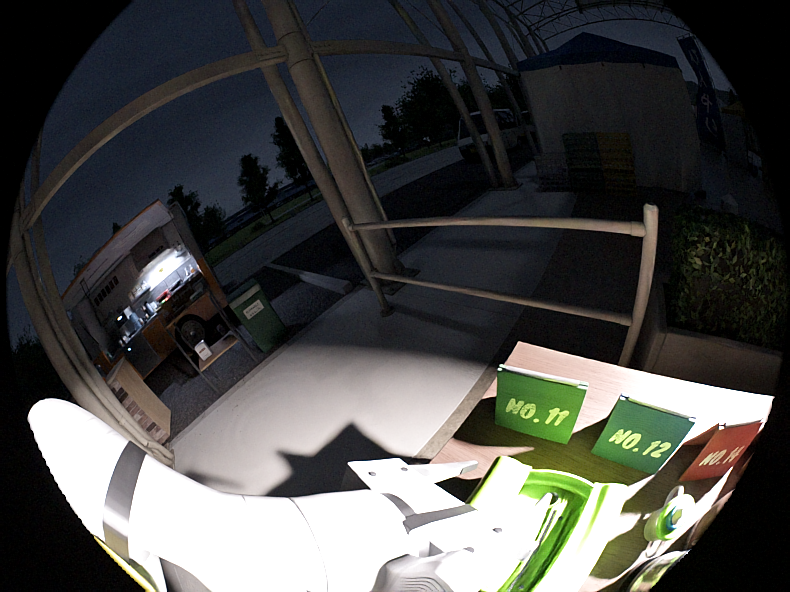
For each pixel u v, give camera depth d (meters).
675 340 0.518
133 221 1.556
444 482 0.348
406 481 0.159
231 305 2.066
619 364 0.842
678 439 0.132
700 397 0.178
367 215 2.223
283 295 3.563
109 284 2.220
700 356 0.415
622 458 0.217
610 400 0.326
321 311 2.686
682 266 0.482
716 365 0.335
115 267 2.293
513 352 0.539
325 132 1.835
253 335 2.246
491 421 0.420
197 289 1.973
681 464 0.125
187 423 1.698
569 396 0.289
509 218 0.940
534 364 0.486
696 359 0.435
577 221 0.729
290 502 0.087
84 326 1.529
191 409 1.885
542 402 0.326
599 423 0.305
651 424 0.178
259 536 0.054
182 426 1.669
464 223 1.112
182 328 2.930
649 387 0.288
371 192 2.312
